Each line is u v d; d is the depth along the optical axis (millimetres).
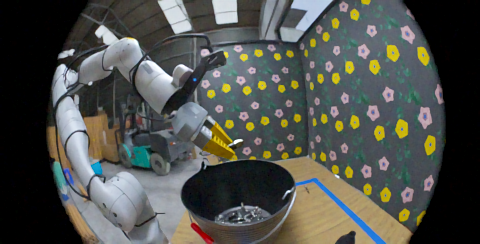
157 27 3832
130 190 129
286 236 291
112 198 83
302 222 338
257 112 919
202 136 196
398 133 195
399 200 119
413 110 115
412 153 115
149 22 3296
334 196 422
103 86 4934
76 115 69
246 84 899
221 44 834
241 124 925
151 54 5060
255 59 877
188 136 177
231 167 492
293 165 847
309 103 895
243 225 171
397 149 195
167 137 2133
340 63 479
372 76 298
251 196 478
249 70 882
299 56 859
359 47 314
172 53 5169
